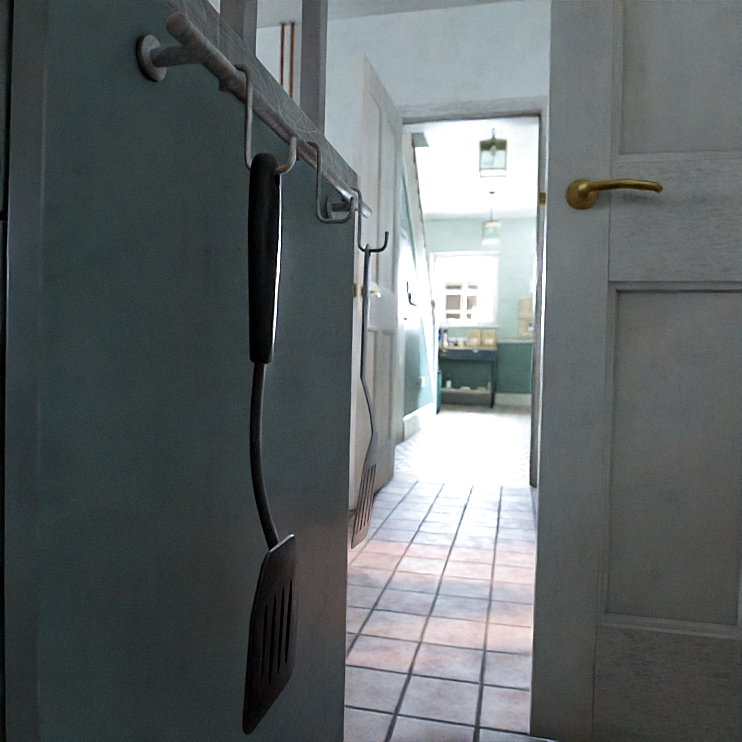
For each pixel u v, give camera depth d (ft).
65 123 0.898
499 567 6.428
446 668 4.291
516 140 18.615
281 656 1.215
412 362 17.219
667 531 3.315
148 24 1.090
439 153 19.997
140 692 1.123
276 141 1.688
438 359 29.633
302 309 1.934
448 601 5.494
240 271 1.492
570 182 3.377
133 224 1.069
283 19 11.262
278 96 1.692
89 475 0.974
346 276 2.423
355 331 8.565
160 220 1.150
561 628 3.420
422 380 18.391
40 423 0.869
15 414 0.875
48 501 0.887
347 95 11.222
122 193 1.036
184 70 1.214
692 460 3.281
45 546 0.883
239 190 1.473
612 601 3.395
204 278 1.320
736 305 3.230
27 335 0.868
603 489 3.370
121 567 1.060
